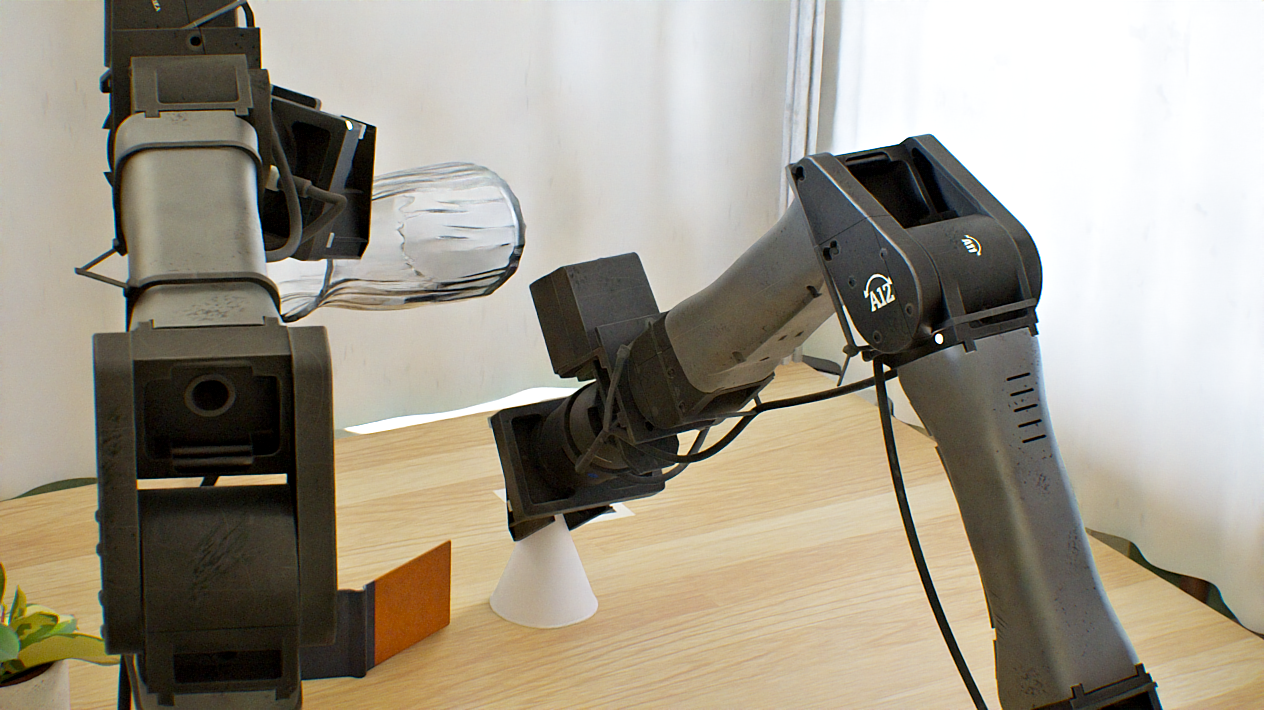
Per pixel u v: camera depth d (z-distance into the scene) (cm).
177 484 210.0
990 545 146.3
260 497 105.8
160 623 104.0
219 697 107.0
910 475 216.8
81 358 206.8
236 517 104.8
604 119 222.9
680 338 165.1
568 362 175.3
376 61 211.3
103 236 203.6
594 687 183.4
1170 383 198.8
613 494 183.8
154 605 103.6
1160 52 195.1
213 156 116.6
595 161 223.8
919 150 153.8
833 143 231.9
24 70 196.8
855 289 148.9
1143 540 204.7
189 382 105.8
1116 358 203.7
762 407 170.1
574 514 191.5
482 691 182.3
